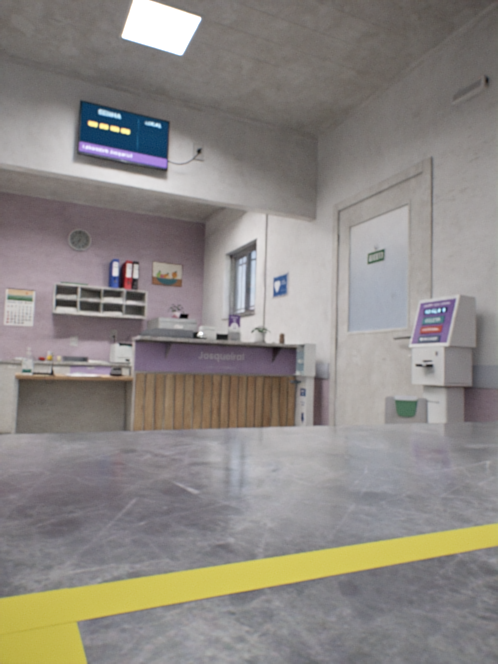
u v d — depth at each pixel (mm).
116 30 2936
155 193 3663
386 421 2156
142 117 3523
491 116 2625
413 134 3156
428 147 3030
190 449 590
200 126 3770
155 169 3605
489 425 978
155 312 6395
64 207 5999
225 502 364
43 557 252
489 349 2551
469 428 912
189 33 2930
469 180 2732
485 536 305
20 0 2716
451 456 598
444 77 2945
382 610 207
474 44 2756
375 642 182
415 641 184
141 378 3735
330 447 638
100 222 6167
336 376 3765
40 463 482
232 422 4021
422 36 2906
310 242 4225
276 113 3836
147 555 259
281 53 3103
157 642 178
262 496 385
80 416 3803
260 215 5169
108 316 5923
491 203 2593
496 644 184
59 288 5918
